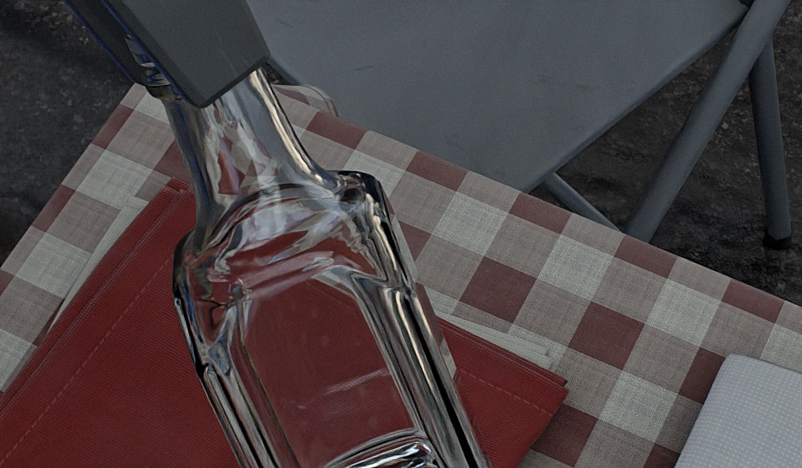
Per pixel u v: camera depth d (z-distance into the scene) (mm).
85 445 706
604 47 1195
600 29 1204
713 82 1224
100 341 732
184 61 378
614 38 1200
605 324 746
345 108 1166
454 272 760
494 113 1164
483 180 786
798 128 1727
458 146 1149
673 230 1660
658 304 752
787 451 688
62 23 1795
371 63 1187
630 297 754
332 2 1216
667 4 1217
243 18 382
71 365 725
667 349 740
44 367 724
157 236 760
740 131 1724
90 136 1717
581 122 1161
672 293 755
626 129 1724
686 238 1656
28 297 752
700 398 727
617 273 760
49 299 752
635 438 717
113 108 1736
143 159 792
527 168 1140
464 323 745
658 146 1713
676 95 1748
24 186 1684
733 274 1634
